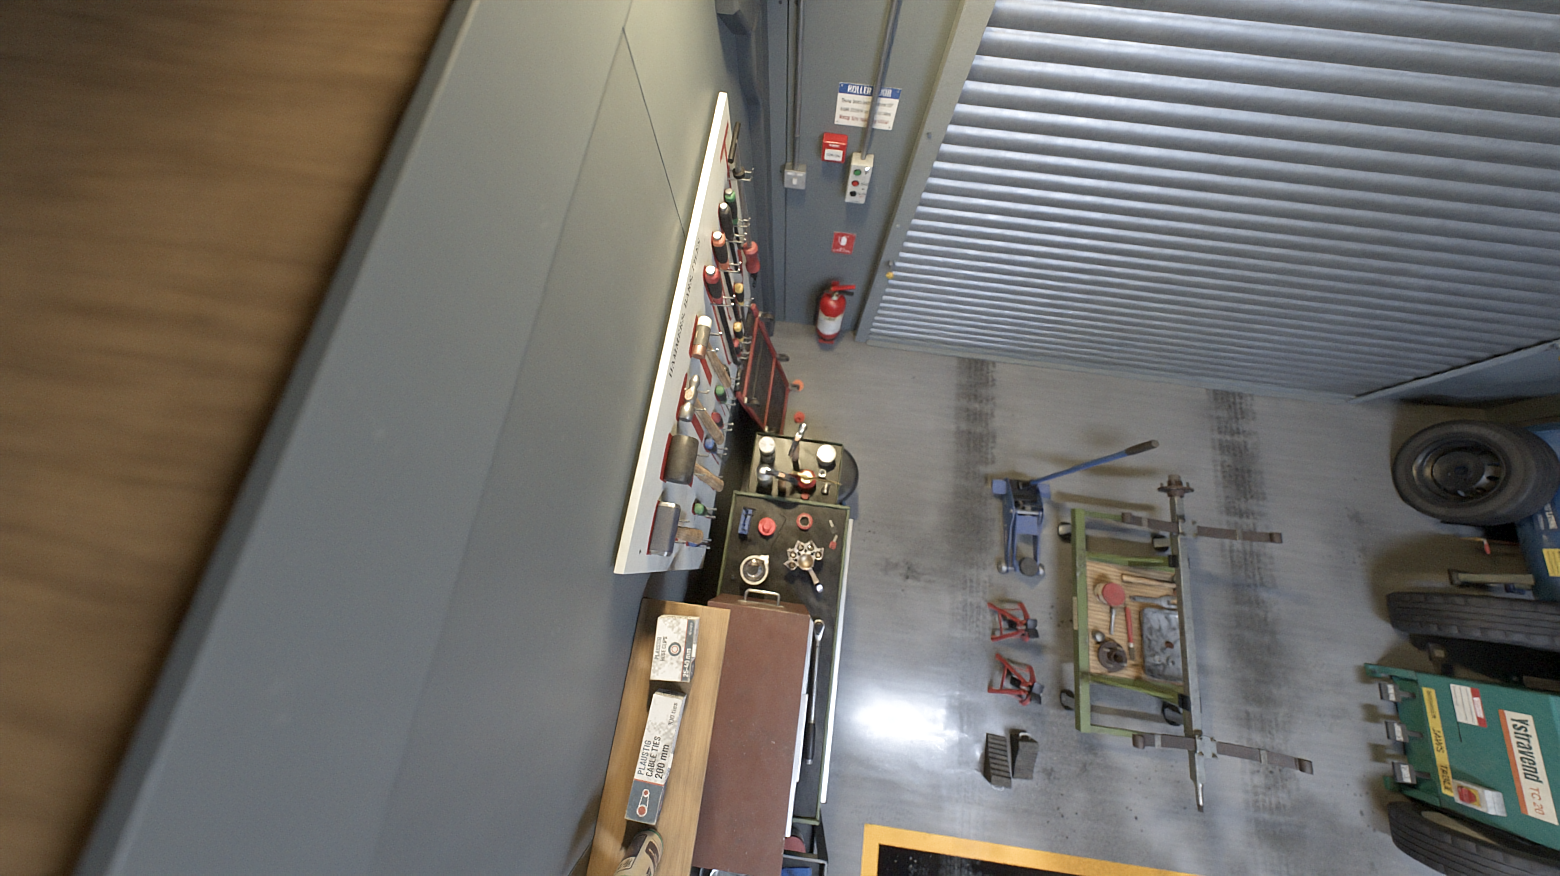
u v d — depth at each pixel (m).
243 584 0.255
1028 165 1.677
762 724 1.347
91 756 0.246
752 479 2.035
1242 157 1.557
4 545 0.273
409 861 0.433
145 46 0.371
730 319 1.549
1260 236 1.846
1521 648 2.629
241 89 0.361
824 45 1.436
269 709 0.277
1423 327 2.240
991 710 2.534
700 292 1.107
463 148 0.365
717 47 1.086
